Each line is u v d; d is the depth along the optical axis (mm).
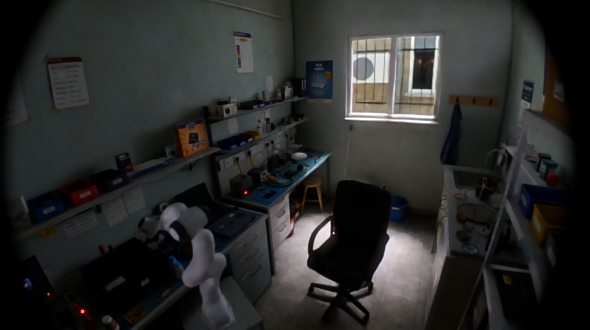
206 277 1306
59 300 1321
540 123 830
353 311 2178
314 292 2416
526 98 1990
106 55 1523
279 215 2653
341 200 2301
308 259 2136
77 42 1350
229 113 2316
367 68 4712
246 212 2215
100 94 1532
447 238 1771
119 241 1761
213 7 2256
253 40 2840
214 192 2601
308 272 2672
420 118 3214
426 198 3451
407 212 3642
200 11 2135
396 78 4712
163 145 2014
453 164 3040
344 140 3766
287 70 3590
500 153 2380
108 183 1439
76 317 1222
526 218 961
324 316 2096
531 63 1865
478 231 1675
